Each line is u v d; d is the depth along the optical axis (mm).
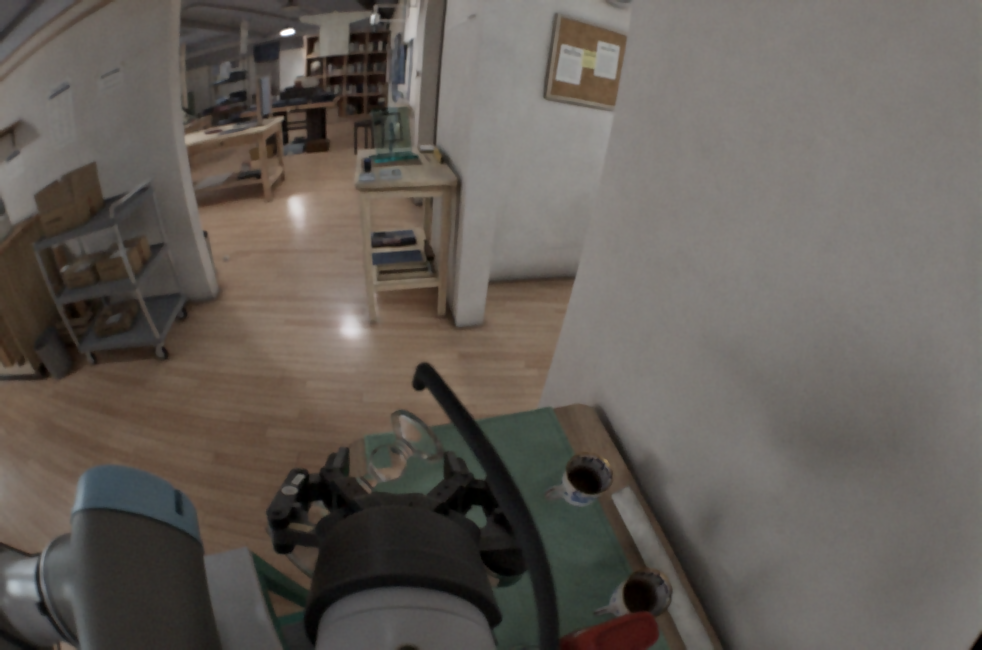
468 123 1451
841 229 236
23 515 464
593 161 2095
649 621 258
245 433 1318
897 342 181
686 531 465
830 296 259
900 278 175
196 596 73
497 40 1192
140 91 1095
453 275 1994
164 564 69
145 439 1139
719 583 375
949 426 109
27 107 613
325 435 1393
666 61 417
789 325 313
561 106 1831
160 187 1466
